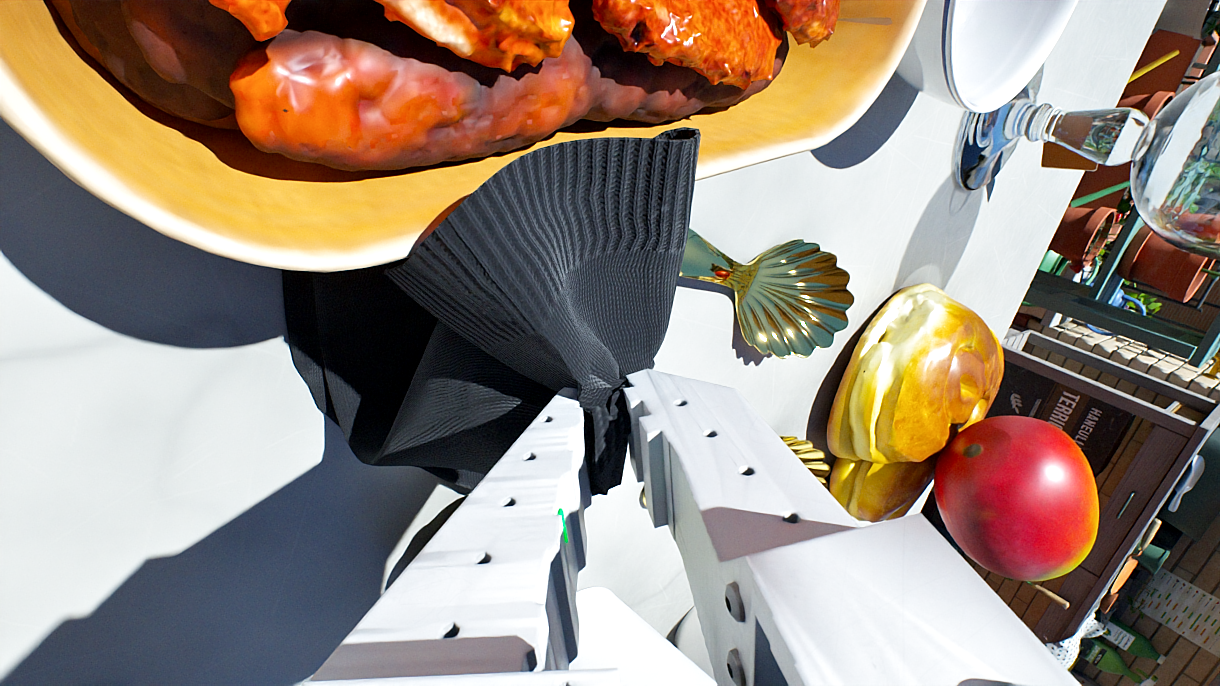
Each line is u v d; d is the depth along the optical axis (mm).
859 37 155
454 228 88
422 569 73
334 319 145
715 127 143
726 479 81
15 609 134
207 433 144
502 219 91
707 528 73
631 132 137
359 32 94
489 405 115
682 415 96
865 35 154
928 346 303
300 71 91
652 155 99
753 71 133
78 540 136
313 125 93
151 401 133
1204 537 2459
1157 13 404
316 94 91
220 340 137
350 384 154
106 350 125
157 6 85
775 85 162
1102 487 2691
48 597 137
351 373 154
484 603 68
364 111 96
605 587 281
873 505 356
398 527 191
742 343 265
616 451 104
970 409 335
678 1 116
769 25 135
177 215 75
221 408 143
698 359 250
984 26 240
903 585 52
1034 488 301
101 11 90
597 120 129
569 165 98
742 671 64
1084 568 2369
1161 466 2162
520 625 65
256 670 181
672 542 301
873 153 266
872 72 151
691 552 87
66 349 120
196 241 76
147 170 79
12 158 105
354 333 150
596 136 133
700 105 139
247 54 90
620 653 240
